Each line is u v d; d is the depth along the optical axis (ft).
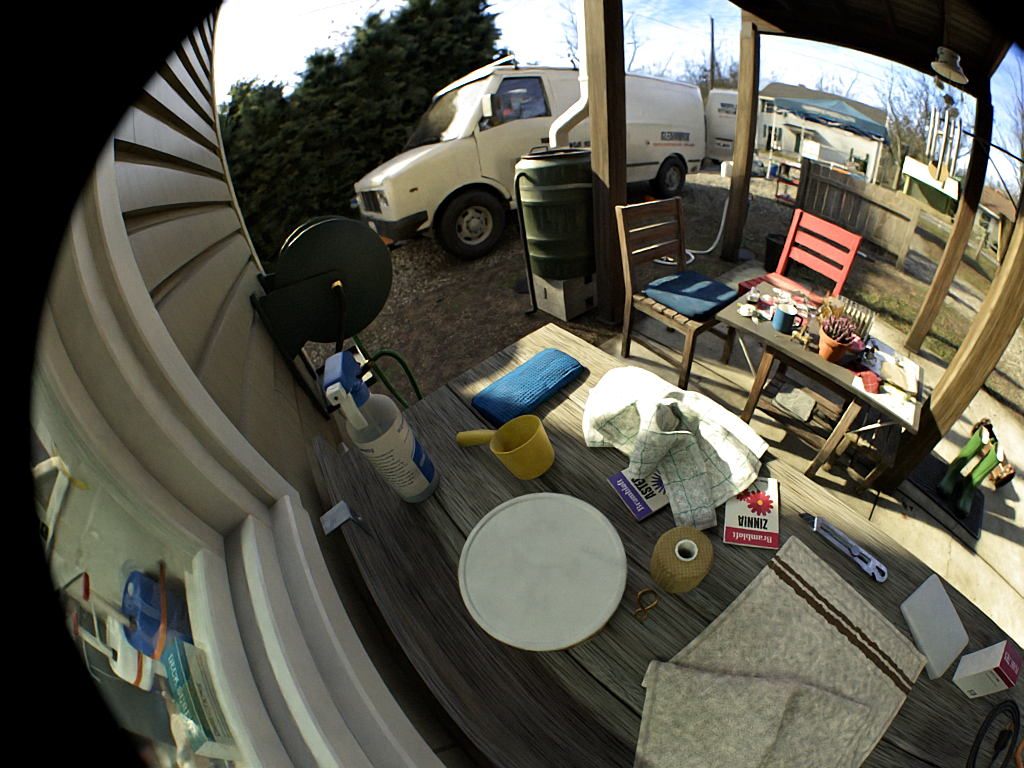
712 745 0.835
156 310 0.421
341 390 0.944
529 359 2.227
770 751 0.745
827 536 1.353
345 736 0.469
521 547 1.011
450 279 9.786
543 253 6.521
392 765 0.470
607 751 0.874
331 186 13.733
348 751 0.427
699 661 1.080
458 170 8.196
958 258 4.586
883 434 4.049
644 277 9.058
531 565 0.973
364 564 1.132
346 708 0.554
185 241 0.672
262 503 0.919
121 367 0.258
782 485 1.581
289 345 2.275
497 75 6.994
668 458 1.626
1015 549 3.067
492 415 1.888
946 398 3.011
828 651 1.020
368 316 2.839
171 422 0.489
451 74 13.571
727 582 1.294
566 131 5.123
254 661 0.475
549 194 5.502
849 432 3.809
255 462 0.936
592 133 4.551
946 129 1.243
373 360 3.189
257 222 11.350
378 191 7.849
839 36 2.883
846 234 4.728
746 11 3.731
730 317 4.231
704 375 6.318
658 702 0.957
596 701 1.010
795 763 0.704
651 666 1.055
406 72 11.548
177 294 0.619
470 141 7.818
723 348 6.863
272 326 2.057
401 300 9.145
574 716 0.971
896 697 0.788
